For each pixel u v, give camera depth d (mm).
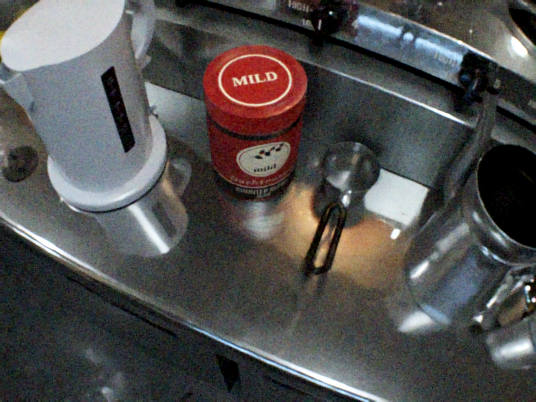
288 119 473
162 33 579
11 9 649
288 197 594
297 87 474
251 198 585
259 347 505
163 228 570
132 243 560
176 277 541
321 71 525
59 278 810
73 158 502
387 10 453
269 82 477
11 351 1243
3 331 1272
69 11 403
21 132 639
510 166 440
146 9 494
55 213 576
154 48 612
